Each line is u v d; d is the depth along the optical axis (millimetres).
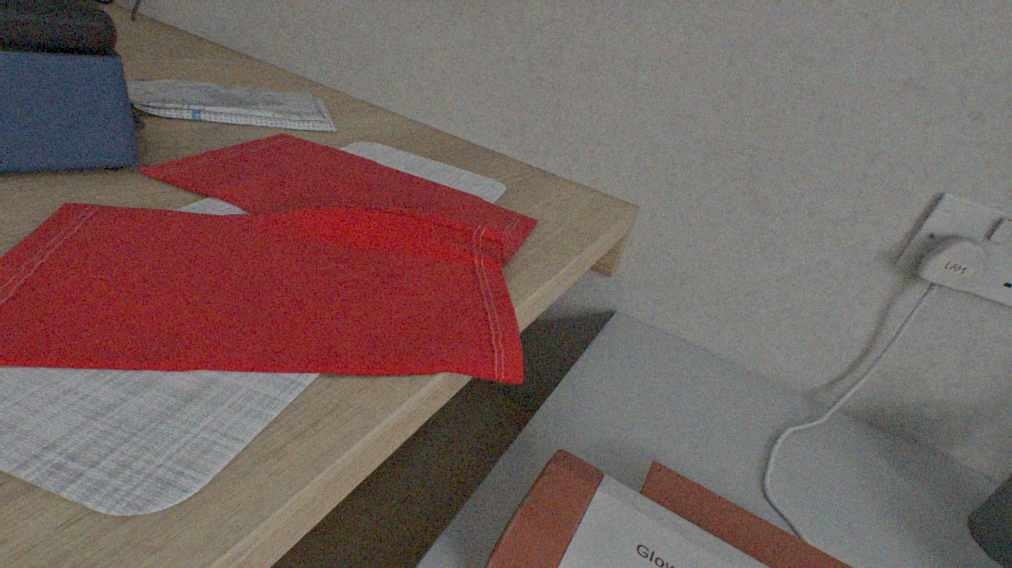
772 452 572
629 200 700
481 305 400
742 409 634
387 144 682
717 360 714
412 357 331
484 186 626
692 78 609
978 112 508
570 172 723
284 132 636
